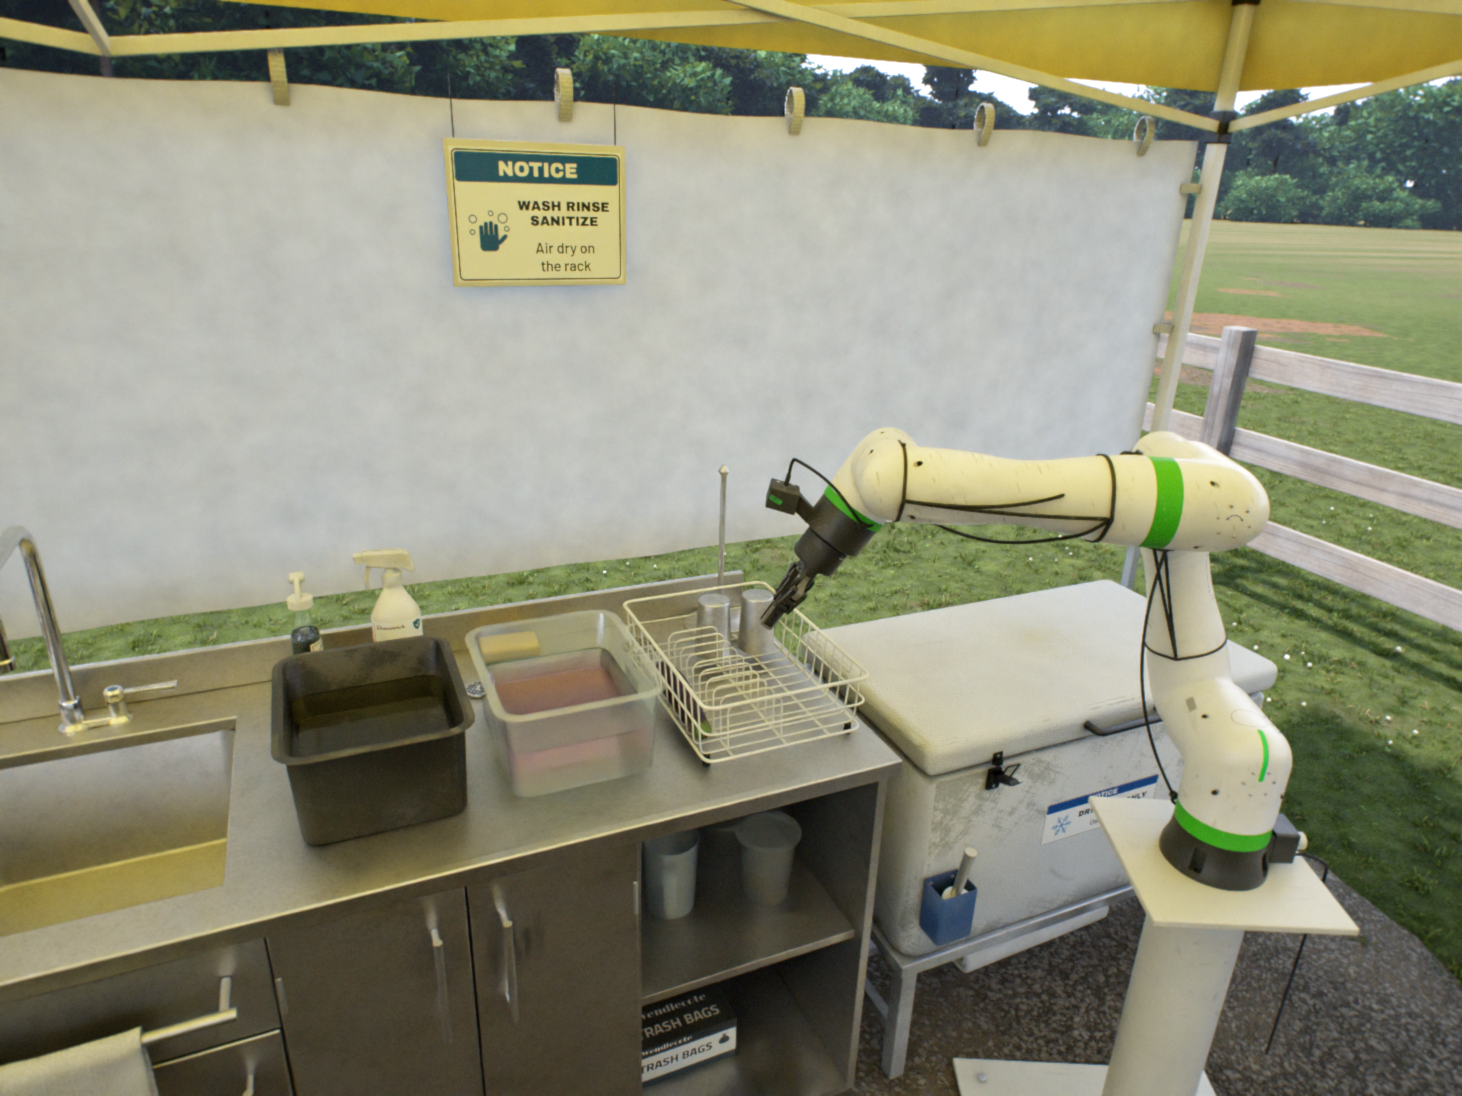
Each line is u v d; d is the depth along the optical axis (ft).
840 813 5.662
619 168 5.569
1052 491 4.075
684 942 5.540
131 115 4.616
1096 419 7.925
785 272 6.308
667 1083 6.017
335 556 5.782
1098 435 8.002
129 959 3.689
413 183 5.238
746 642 5.958
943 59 6.120
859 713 6.262
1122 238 7.371
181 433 5.203
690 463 6.519
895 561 15.312
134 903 4.977
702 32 5.602
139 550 5.316
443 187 5.306
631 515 6.465
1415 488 11.633
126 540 5.270
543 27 5.138
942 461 4.103
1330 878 8.591
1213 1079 6.606
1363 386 12.054
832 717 5.444
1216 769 4.533
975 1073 6.542
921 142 6.388
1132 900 8.242
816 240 6.323
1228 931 4.783
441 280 5.479
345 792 4.219
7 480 4.929
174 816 5.295
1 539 4.344
